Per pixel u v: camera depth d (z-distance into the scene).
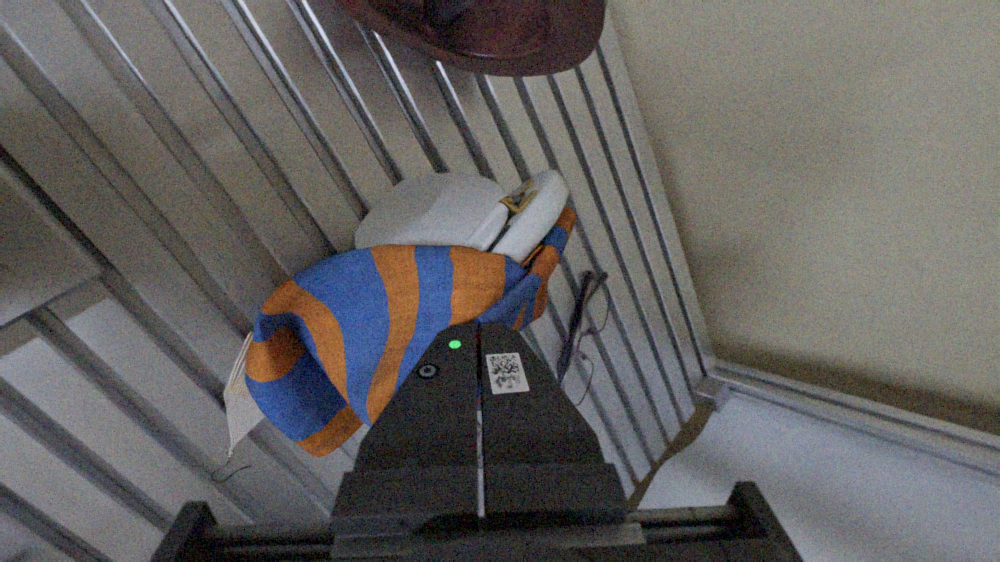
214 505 0.241
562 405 0.136
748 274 0.558
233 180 0.228
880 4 0.325
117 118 0.199
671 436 0.495
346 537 0.099
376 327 0.214
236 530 0.103
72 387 0.201
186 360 0.236
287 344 0.241
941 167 0.353
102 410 0.208
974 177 0.340
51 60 0.184
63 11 0.185
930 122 0.342
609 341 0.414
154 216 0.221
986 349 0.401
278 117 0.237
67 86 0.188
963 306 0.396
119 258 0.206
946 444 0.347
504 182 0.326
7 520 0.193
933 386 0.459
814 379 0.573
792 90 0.403
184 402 0.227
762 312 0.575
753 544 0.099
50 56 0.184
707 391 0.500
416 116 0.285
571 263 0.374
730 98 0.450
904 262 0.414
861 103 0.369
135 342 0.213
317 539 0.103
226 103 0.232
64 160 0.191
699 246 0.593
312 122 0.251
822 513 0.394
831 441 0.443
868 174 0.395
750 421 0.506
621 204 0.401
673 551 0.097
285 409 0.233
